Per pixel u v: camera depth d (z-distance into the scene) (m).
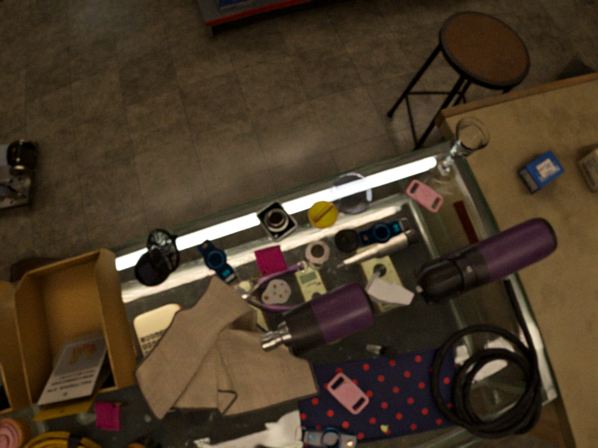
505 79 1.070
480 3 2.061
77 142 1.796
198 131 1.802
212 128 1.805
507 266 0.429
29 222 1.680
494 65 1.085
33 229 1.670
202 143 1.783
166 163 1.756
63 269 0.652
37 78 1.923
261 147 1.775
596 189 0.686
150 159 1.763
